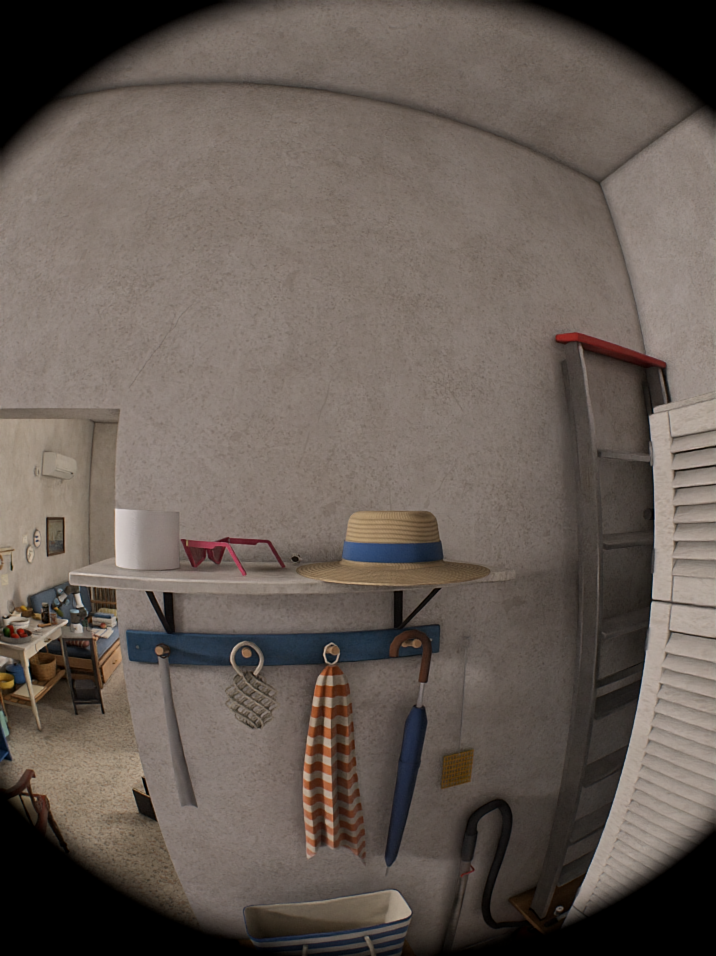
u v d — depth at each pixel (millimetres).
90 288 816
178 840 729
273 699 809
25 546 3606
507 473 1091
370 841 880
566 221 1295
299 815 838
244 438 906
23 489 3609
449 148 1175
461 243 1130
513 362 1134
